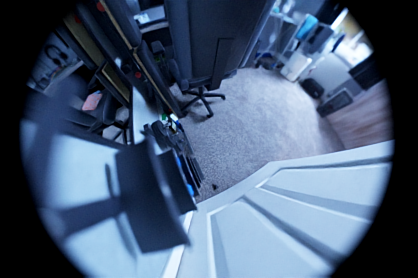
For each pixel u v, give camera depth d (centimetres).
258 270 8.7
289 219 16.7
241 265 11.2
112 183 14.4
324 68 88.4
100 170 12.8
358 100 48.5
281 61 163.6
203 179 72.1
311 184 22.4
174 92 109.8
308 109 106.5
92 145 12.8
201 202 64.3
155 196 11.9
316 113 104.6
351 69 50.0
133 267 6.9
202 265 13.8
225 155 80.9
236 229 24.2
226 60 36.8
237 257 13.7
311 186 21.7
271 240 14.2
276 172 51.6
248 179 67.1
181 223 10.4
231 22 20.4
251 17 19.3
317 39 67.5
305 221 13.0
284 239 12.6
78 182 7.7
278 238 13.6
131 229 9.4
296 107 106.2
